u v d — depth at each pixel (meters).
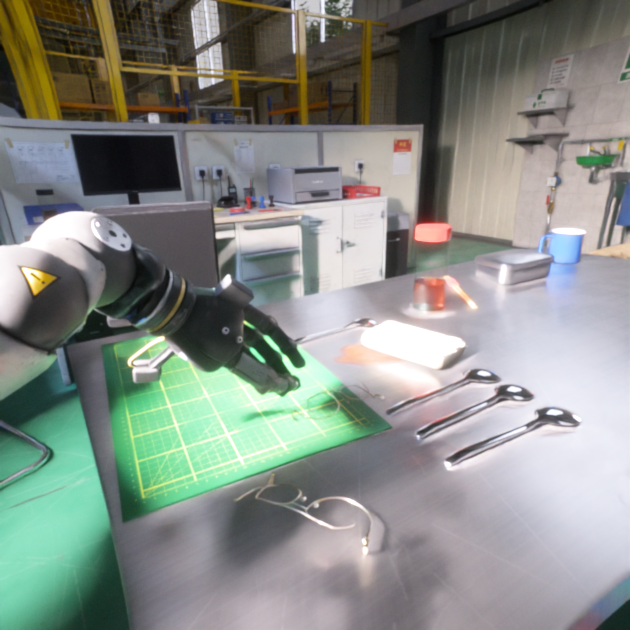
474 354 0.725
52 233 0.328
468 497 0.432
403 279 1.155
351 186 3.533
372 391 0.620
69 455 1.708
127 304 0.384
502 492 0.437
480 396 0.603
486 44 4.894
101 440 0.532
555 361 0.696
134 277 0.371
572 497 0.431
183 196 2.980
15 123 2.435
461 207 5.557
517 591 0.344
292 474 0.466
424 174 5.844
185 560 0.374
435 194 5.867
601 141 4.084
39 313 0.267
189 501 0.435
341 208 3.062
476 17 4.761
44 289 0.270
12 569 1.275
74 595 1.185
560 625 0.326
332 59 6.547
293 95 7.388
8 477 1.568
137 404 0.600
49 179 2.573
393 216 3.618
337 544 0.384
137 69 4.005
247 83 9.345
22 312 0.262
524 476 0.458
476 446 0.491
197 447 0.509
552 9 4.324
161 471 0.473
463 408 0.576
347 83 6.930
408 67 5.220
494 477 0.457
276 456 0.489
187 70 12.682
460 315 0.894
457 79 5.269
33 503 1.487
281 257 2.661
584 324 0.835
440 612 0.329
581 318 0.864
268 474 0.467
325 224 3.029
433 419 0.554
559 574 0.358
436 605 0.334
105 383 0.665
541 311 0.905
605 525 0.403
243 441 0.516
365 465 0.476
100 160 2.502
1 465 1.676
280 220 2.584
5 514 1.455
